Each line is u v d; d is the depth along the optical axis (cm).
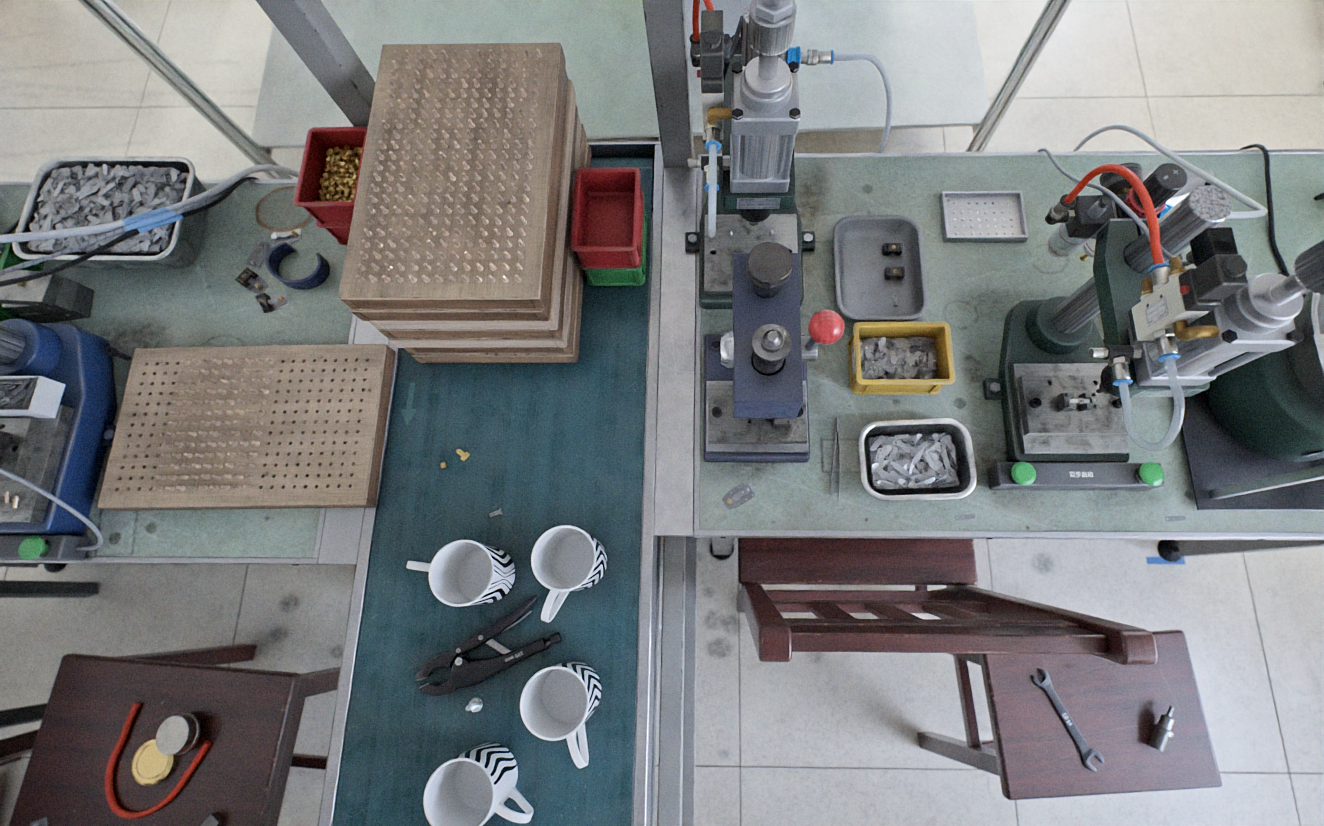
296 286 98.7
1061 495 89.0
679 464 91.2
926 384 87.6
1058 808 144.8
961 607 100.7
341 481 88.4
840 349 95.4
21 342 88.6
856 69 171.9
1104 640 69.6
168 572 162.8
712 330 96.7
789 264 65.7
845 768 148.0
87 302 99.1
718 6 157.8
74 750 110.6
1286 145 189.2
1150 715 107.6
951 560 116.1
